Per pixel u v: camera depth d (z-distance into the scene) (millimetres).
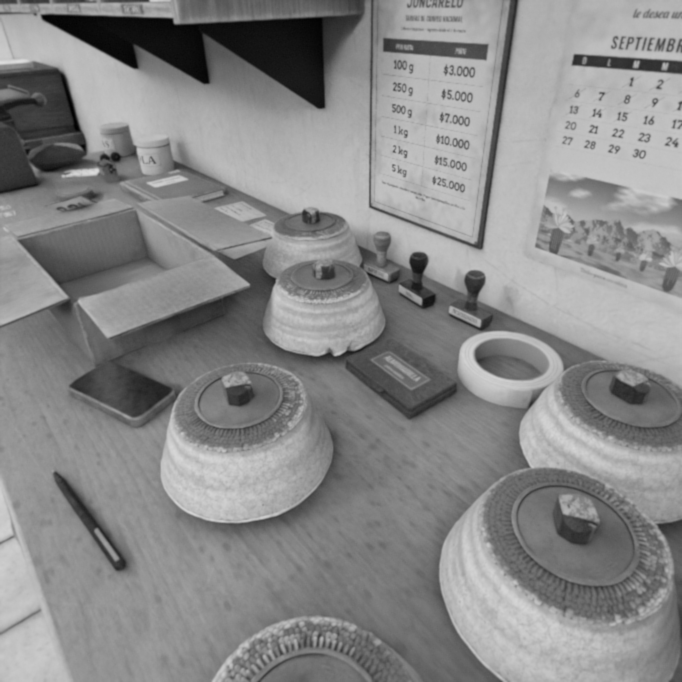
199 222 773
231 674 273
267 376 480
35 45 2139
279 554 417
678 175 495
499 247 692
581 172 567
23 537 436
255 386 470
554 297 655
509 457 498
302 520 444
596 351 636
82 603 387
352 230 929
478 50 606
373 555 415
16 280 625
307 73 817
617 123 521
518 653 315
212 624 372
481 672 342
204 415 439
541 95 574
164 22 1029
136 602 386
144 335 661
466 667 345
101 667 349
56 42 1899
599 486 371
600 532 336
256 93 1008
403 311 730
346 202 913
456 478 478
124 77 1508
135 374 601
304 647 282
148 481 483
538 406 485
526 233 652
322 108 862
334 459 501
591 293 613
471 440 518
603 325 616
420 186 754
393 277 797
